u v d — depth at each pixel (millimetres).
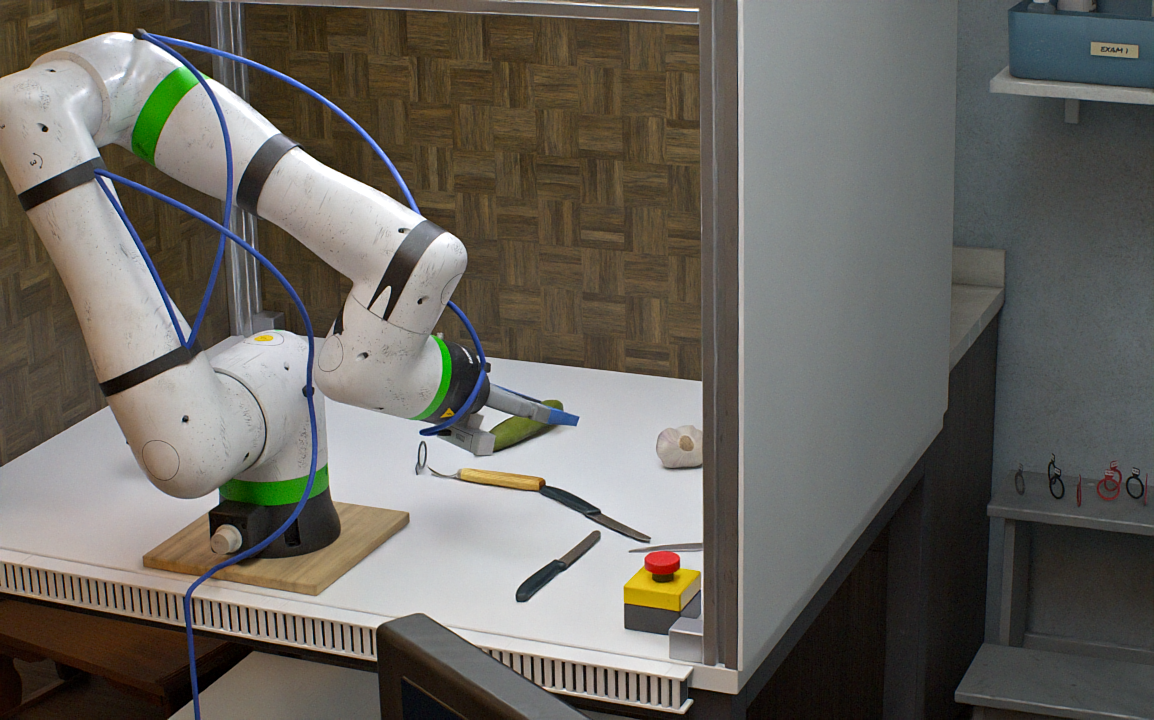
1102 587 3819
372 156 3475
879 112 2737
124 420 2552
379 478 3030
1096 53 3268
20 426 3130
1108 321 3677
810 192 2507
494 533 2845
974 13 3610
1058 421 3762
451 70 3379
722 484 2415
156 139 2638
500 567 2745
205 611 2691
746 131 2284
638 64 3260
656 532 2836
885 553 3429
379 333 2595
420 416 2693
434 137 3424
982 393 3690
